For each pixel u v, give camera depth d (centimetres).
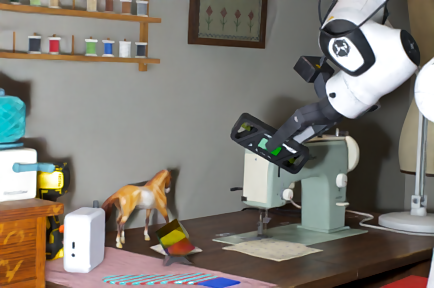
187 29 228.9
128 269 171.6
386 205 315.3
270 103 258.5
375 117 304.6
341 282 175.9
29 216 141.1
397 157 318.6
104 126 209.7
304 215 221.2
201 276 166.0
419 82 129.1
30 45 186.7
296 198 272.4
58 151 199.7
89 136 206.4
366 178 303.3
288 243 201.8
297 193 272.6
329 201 217.0
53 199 177.3
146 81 219.1
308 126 173.5
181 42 227.6
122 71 212.7
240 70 246.7
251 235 210.8
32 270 145.0
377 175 308.8
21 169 145.5
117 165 213.9
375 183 308.2
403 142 271.6
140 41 211.4
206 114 237.3
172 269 173.0
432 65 127.9
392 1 307.0
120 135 213.9
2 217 137.1
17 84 189.7
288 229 220.4
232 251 192.5
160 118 223.9
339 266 181.3
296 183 271.8
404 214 232.4
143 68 215.7
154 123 222.4
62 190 176.4
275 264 181.1
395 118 315.2
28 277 144.5
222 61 240.5
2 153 144.3
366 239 211.6
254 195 200.5
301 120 170.4
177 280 162.0
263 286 162.0
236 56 244.9
